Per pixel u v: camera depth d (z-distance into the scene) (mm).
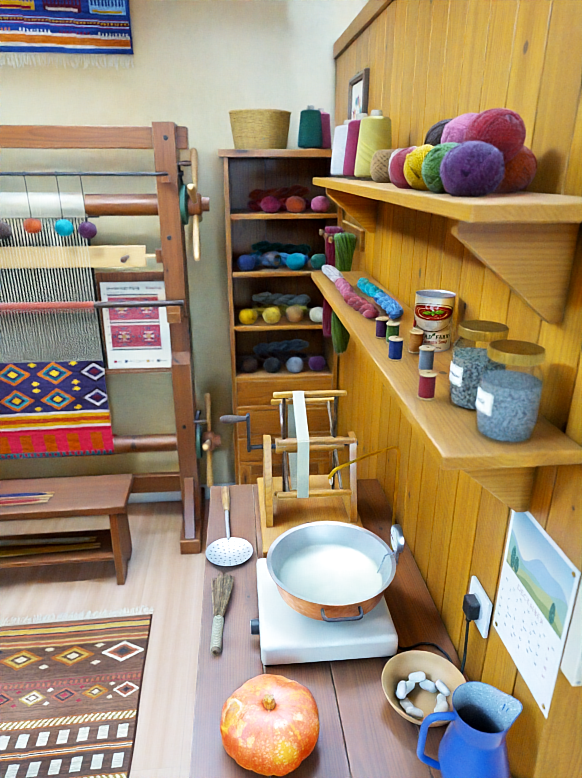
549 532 872
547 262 779
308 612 1219
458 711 982
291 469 1788
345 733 1090
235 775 1014
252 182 2660
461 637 1248
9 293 2588
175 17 2410
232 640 1303
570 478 811
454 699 957
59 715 1979
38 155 2553
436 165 811
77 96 2483
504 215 641
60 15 2346
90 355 2728
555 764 940
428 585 1465
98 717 1972
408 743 1071
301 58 2509
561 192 813
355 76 2041
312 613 1215
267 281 2836
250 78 2519
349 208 1852
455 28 1174
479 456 755
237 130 2352
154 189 2650
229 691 1176
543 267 781
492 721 985
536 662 922
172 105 2530
